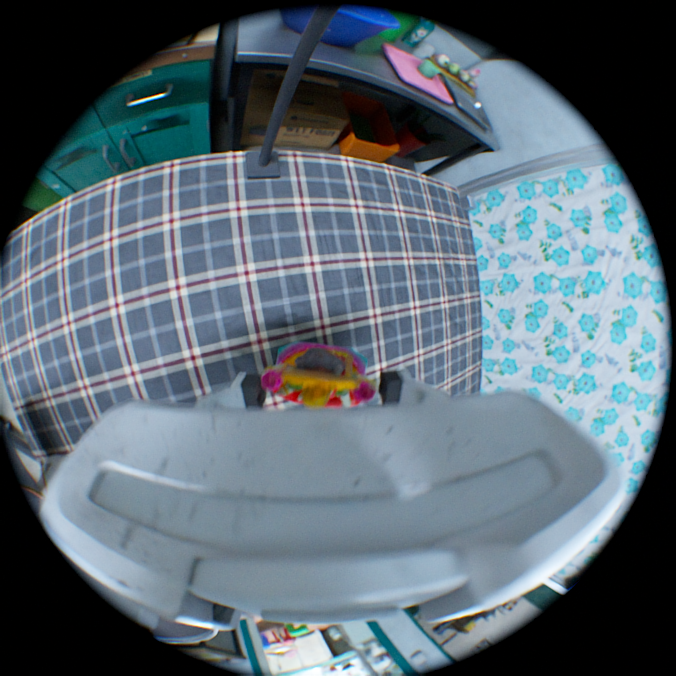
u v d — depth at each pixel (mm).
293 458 56
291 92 148
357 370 192
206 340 325
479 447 55
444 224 508
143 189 233
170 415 69
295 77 124
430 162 1028
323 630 1995
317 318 398
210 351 330
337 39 227
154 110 232
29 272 143
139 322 273
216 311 326
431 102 414
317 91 565
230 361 346
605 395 272
